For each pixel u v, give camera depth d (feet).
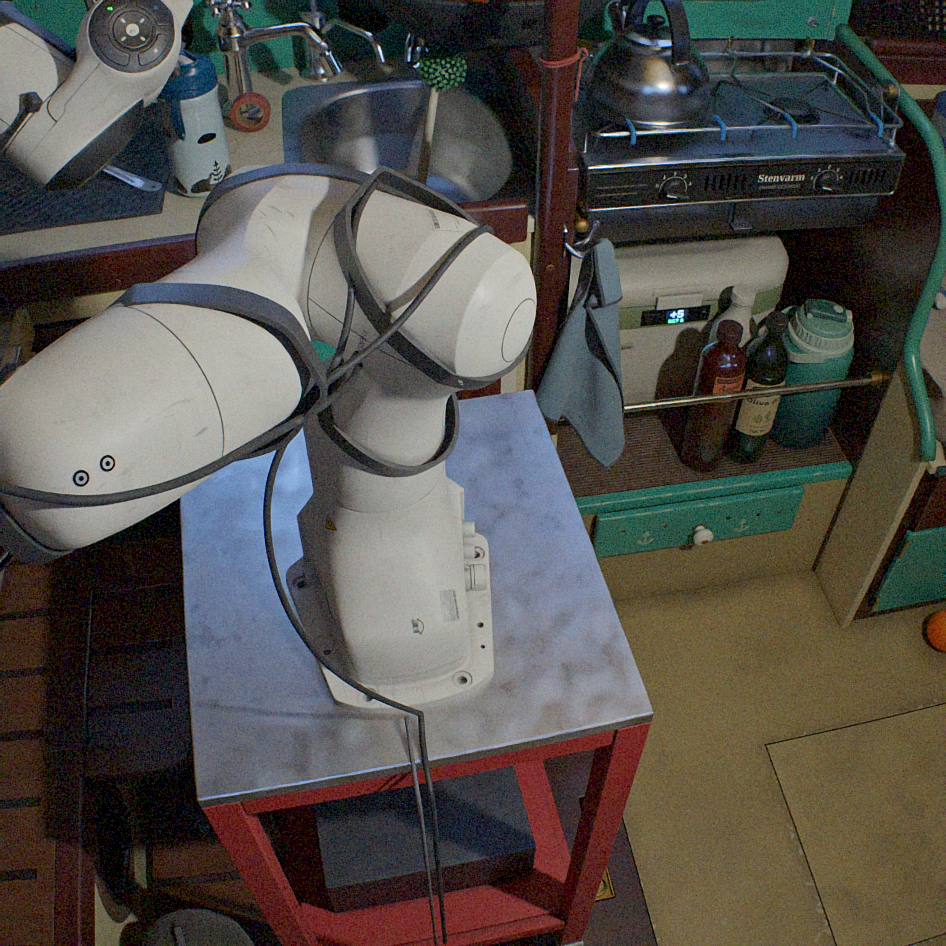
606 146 4.197
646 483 5.382
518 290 2.019
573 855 3.648
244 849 2.791
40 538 1.558
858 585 5.592
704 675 5.670
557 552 3.068
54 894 2.995
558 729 2.663
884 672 5.669
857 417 5.347
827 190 4.224
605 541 5.433
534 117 3.873
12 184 3.875
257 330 1.754
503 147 4.120
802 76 4.739
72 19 4.126
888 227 4.722
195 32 4.319
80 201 3.760
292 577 2.955
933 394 4.865
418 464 2.495
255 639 2.843
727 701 5.553
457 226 2.035
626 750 2.837
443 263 1.954
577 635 2.866
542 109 3.308
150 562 3.926
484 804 4.046
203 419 1.654
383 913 4.038
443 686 2.716
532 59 4.050
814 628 5.883
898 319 4.773
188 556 3.040
